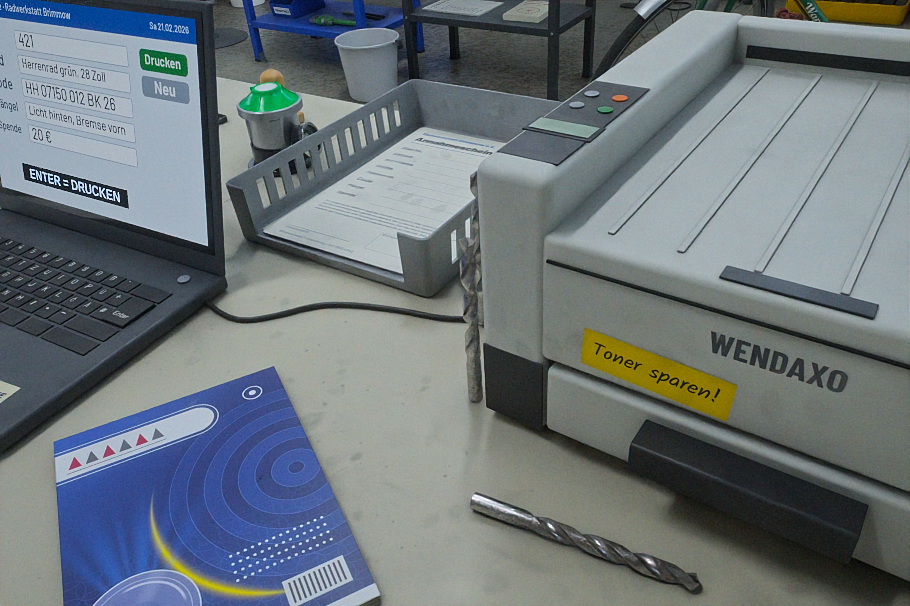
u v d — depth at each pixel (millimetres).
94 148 707
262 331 632
